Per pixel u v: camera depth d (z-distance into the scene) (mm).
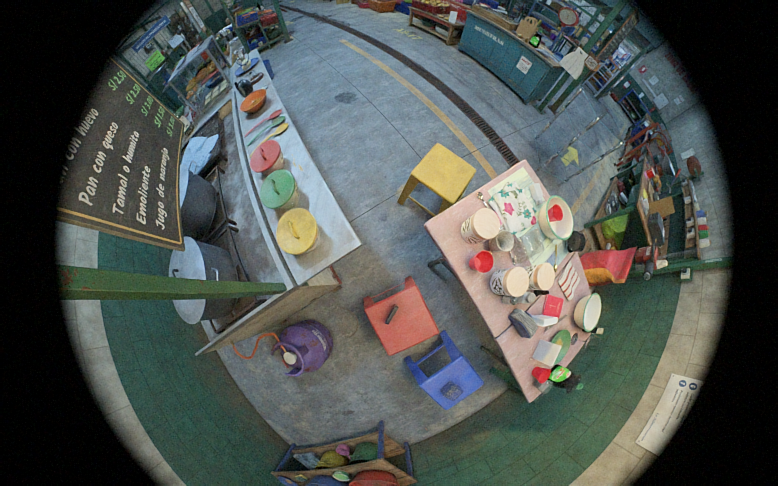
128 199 87
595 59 700
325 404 1317
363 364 1397
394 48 1952
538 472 351
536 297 790
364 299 1377
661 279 567
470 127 1728
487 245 820
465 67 1917
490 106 1798
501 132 1739
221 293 274
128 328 391
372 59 1890
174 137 206
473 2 1307
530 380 721
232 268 612
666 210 559
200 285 223
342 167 1625
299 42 2041
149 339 558
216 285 268
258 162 572
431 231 824
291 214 546
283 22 1578
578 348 742
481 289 793
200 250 459
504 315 777
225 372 1249
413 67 1885
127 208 85
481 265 795
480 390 1365
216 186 774
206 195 599
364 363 1398
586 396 610
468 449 895
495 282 749
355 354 1408
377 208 1578
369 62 1876
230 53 963
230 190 771
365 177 1614
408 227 1561
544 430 638
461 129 1719
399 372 1393
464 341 1439
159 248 1071
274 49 2035
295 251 530
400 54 1932
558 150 1226
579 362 947
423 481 710
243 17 1042
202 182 579
